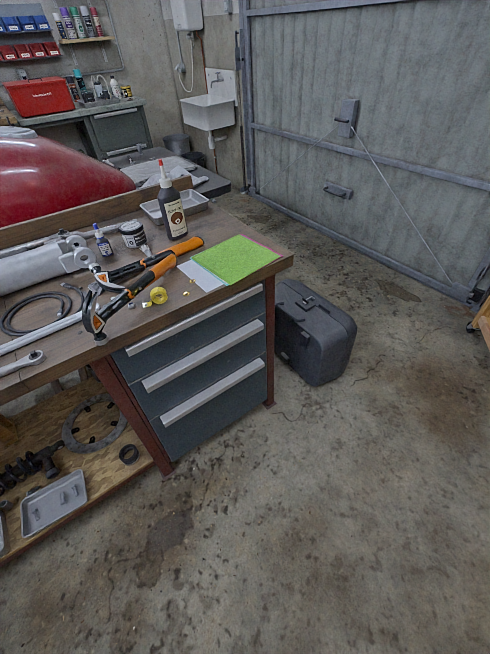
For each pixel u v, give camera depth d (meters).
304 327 1.398
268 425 1.478
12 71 2.931
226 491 1.285
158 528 1.210
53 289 0.872
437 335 1.807
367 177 2.161
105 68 3.276
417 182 1.904
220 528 1.195
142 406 0.962
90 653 0.991
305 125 2.403
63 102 2.800
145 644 0.994
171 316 0.782
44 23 2.781
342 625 0.994
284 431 1.452
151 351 0.854
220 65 2.900
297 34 2.135
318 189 2.573
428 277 2.092
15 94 2.613
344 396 1.562
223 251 0.946
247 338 1.081
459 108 1.588
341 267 2.348
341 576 1.075
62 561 1.161
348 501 1.231
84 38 3.001
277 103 2.538
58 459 1.228
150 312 0.775
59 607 1.072
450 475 1.277
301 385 1.625
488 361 1.657
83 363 0.710
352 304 2.045
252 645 0.976
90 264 0.841
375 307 2.010
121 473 1.172
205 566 1.117
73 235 0.938
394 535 1.146
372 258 2.400
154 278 0.818
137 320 0.757
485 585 1.041
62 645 1.009
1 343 0.731
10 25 2.683
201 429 1.252
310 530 1.172
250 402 1.367
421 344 1.768
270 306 1.083
